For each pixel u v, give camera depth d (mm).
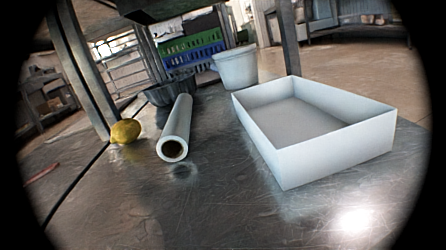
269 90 485
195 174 309
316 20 3140
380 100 743
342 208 182
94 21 1140
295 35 562
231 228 200
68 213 292
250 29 6283
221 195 250
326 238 159
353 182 206
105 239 224
